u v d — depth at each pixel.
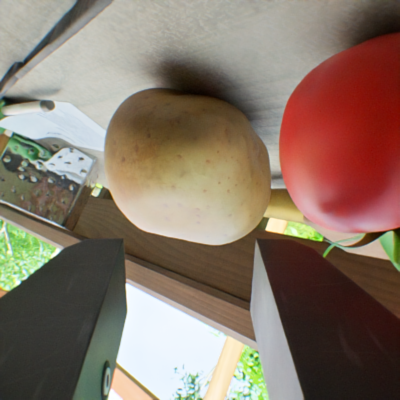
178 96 0.176
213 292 0.417
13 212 0.992
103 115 0.295
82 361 0.071
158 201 0.162
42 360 0.071
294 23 0.129
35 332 0.077
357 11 0.115
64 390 0.065
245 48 0.152
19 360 0.071
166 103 0.169
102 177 0.553
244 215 0.172
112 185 0.177
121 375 3.045
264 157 0.181
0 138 1.549
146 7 0.152
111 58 0.204
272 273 0.098
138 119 0.167
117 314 0.103
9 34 0.225
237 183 0.163
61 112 0.329
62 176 0.430
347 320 0.083
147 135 0.160
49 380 0.067
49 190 0.425
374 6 0.111
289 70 0.154
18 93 0.329
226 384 2.406
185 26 0.154
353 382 0.068
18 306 0.084
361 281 0.358
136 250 0.628
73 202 0.428
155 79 0.206
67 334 0.077
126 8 0.158
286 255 0.106
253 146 0.171
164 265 0.563
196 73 0.184
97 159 0.446
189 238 0.182
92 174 0.461
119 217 0.710
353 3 0.113
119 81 0.227
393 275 0.341
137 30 0.170
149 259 0.594
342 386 0.067
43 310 0.083
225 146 0.159
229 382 2.423
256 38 0.144
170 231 0.177
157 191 0.160
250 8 0.131
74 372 0.069
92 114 0.304
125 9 0.159
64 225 0.424
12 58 0.259
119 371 3.081
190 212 0.164
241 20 0.138
